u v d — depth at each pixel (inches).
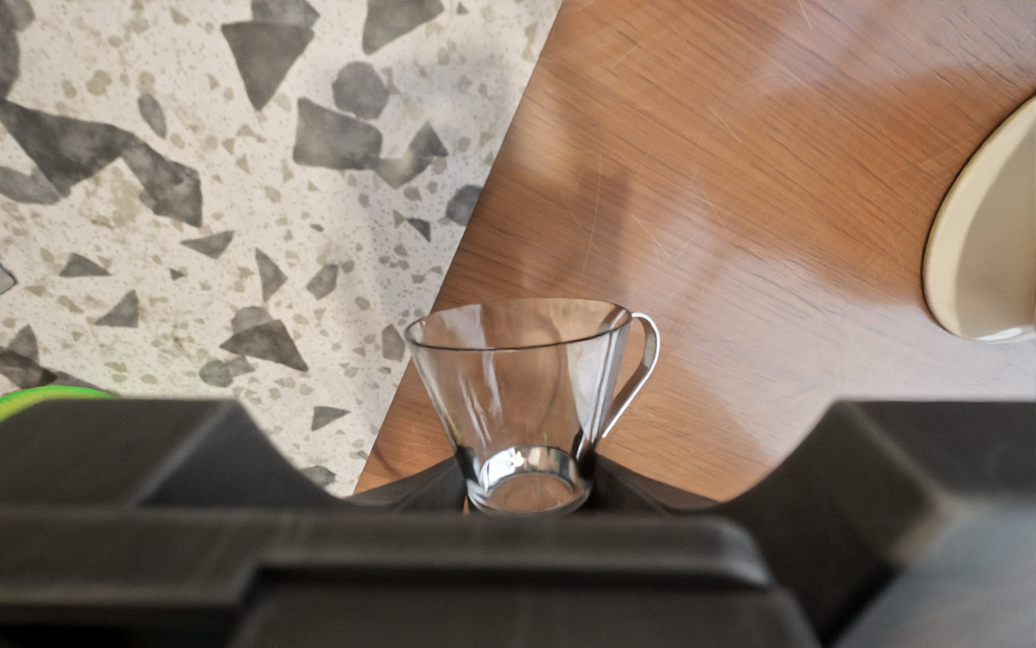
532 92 6.04
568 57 5.91
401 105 5.82
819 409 9.16
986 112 6.87
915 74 6.51
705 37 5.99
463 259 6.94
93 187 5.82
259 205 6.15
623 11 5.76
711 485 9.77
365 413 7.80
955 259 7.49
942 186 7.33
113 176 5.79
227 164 5.88
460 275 7.05
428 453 8.51
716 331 8.05
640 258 7.27
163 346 6.86
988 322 7.95
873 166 7.04
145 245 6.20
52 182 5.75
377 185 6.21
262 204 6.14
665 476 9.49
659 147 6.55
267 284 6.63
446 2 5.40
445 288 7.11
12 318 6.42
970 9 6.22
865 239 7.59
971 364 9.10
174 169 5.84
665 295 7.62
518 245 6.94
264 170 5.96
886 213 7.42
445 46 5.59
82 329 6.61
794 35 6.11
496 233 6.82
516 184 6.54
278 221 6.26
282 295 6.73
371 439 8.05
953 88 6.66
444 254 6.74
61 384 6.94
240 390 7.33
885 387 9.11
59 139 5.55
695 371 8.38
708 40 6.01
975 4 6.20
